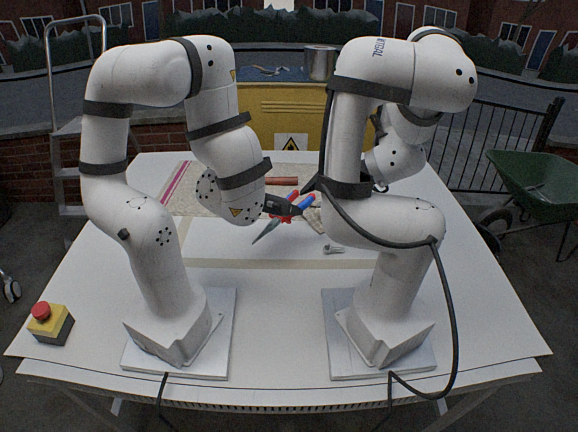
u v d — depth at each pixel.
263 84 1.216
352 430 0.979
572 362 1.109
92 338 0.525
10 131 1.758
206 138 0.431
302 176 1.019
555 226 1.959
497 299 0.606
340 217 0.386
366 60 0.308
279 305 0.617
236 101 0.436
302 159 1.125
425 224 0.372
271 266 0.703
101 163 0.408
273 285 0.659
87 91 0.362
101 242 0.751
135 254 0.382
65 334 0.510
